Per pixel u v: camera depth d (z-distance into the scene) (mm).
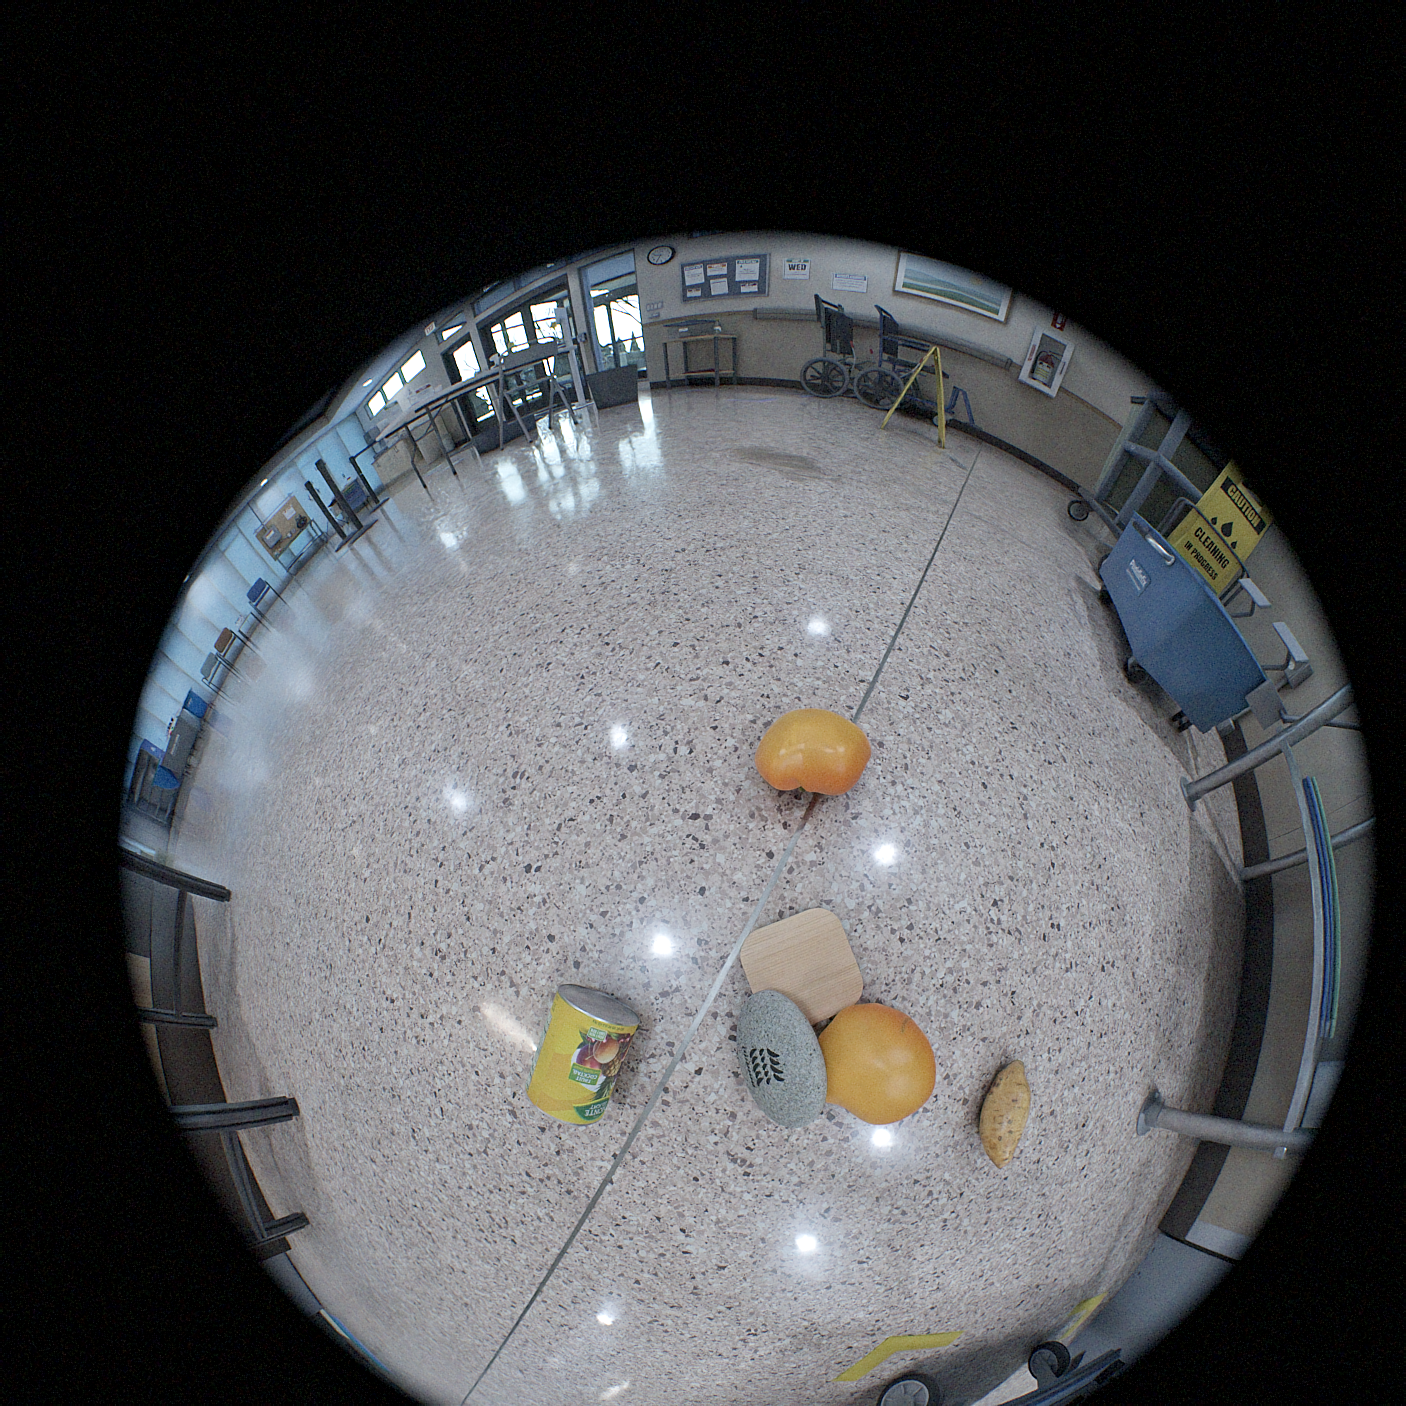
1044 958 325
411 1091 275
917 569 482
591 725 387
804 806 363
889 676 409
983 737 391
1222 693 251
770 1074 245
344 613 559
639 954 327
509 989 315
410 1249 189
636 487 578
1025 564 536
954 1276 220
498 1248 224
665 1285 230
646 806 362
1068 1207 231
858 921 336
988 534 563
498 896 338
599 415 1091
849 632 427
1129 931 329
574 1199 259
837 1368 169
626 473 618
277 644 671
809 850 352
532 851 350
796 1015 256
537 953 325
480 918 332
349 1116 247
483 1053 296
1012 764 383
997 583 493
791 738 292
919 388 974
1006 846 356
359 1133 242
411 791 370
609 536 505
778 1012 259
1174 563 200
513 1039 302
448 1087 282
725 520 512
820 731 287
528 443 978
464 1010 307
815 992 312
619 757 376
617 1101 292
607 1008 278
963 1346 157
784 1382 160
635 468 629
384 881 339
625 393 1145
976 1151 273
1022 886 345
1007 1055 300
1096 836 362
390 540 721
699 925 334
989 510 625
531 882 342
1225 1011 277
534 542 519
